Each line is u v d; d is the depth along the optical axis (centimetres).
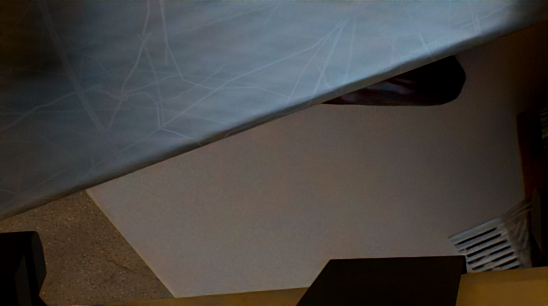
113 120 16.9
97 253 166.8
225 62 16.2
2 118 16.9
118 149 17.2
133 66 16.3
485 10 15.5
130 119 16.9
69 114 16.8
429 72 29.4
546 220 15.5
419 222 34.2
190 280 36.0
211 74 16.3
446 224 34.2
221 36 16.0
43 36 16.1
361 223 34.3
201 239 34.9
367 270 10.8
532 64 30.7
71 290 171.5
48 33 16.0
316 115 32.0
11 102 16.8
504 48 30.5
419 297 9.7
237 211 34.2
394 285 10.2
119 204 34.2
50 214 162.6
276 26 15.8
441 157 32.7
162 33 16.0
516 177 33.1
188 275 35.9
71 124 17.0
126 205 34.2
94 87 16.5
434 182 33.3
